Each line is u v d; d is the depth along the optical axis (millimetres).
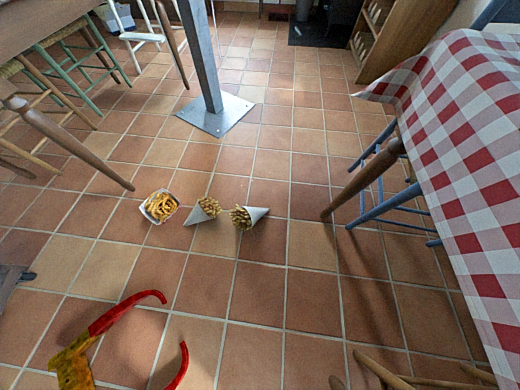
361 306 726
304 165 1087
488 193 200
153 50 1816
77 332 681
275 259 816
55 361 578
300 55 1777
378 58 1340
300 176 1047
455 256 227
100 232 876
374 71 1420
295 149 1151
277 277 778
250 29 2085
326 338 677
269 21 2206
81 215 919
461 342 671
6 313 709
